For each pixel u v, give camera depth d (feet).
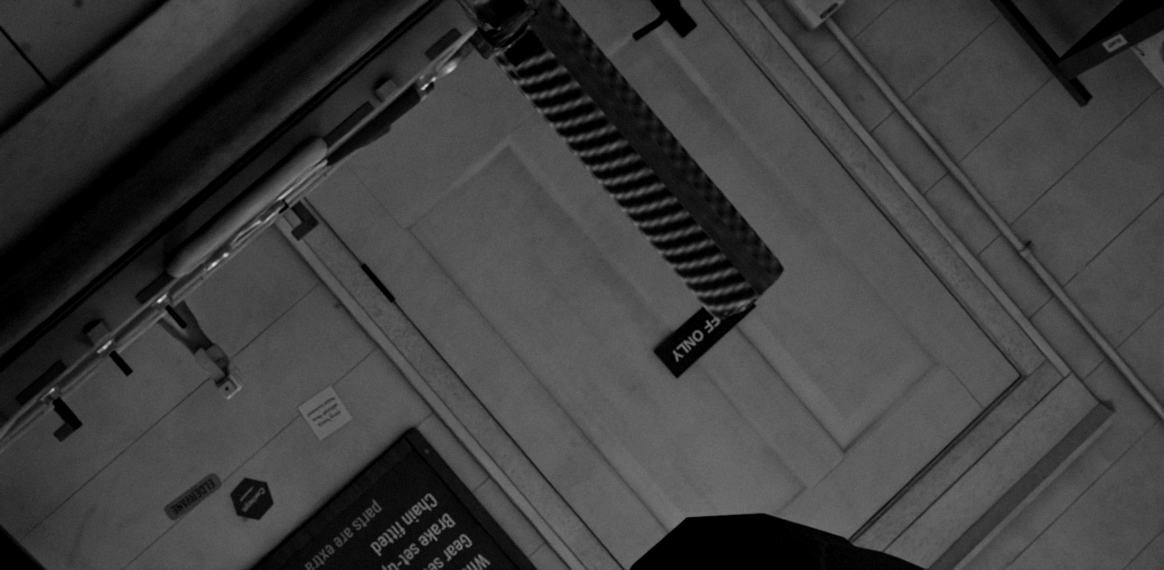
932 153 21.274
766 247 9.214
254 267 20.027
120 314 7.326
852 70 21.226
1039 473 21.011
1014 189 21.379
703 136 20.915
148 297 7.344
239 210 7.289
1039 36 21.118
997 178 21.361
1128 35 20.006
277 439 19.895
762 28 21.062
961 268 21.149
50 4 7.265
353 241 20.213
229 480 19.782
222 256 7.523
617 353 20.543
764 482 20.654
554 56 9.105
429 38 7.608
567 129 9.168
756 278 9.140
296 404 19.959
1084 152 21.545
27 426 8.101
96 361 8.131
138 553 19.578
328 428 19.978
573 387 20.436
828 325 20.927
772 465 20.705
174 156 7.147
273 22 7.335
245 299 19.981
